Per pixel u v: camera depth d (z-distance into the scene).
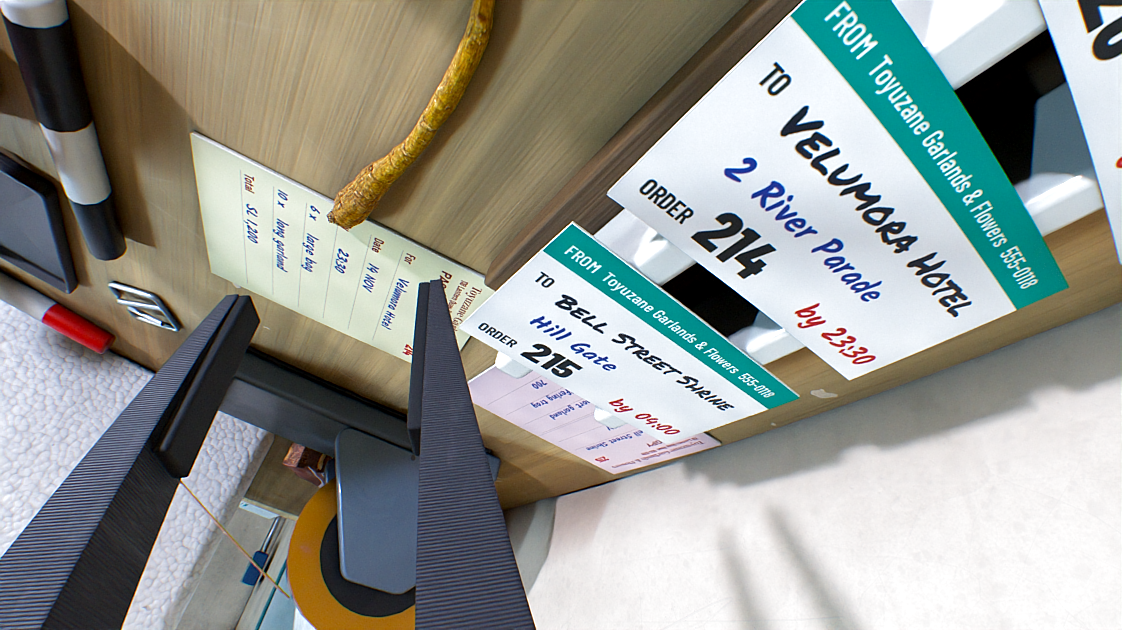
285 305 0.225
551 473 0.345
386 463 0.283
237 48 0.125
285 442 0.409
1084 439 0.138
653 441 0.273
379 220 0.172
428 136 0.134
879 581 0.170
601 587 0.293
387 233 0.174
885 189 0.085
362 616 0.251
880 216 0.089
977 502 0.156
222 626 2.068
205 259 0.210
